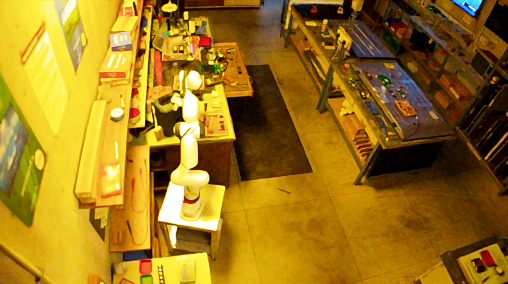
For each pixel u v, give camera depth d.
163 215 2.238
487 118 3.551
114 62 2.004
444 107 4.472
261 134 3.754
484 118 3.615
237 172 3.339
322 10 4.525
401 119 2.927
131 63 2.182
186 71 2.158
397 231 2.983
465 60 4.045
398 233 2.968
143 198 2.066
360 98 3.164
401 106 3.050
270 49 5.098
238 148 3.571
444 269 2.172
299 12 4.383
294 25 4.991
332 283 2.585
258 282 2.552
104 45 2.162
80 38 1.600
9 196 0.801
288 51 5.107
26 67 0.970
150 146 2.469
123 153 1.624
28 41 0.988
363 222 3.036
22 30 0.942
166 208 2.280
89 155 1.482
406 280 2.623
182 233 2.546
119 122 1.776
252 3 5.982
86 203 1.395
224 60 3.500
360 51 3.798
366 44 3.947
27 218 0.889
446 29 4.626
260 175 3.339
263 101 4.172
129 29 2.336
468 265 1.877
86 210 1.491
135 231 1.895
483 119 3.628
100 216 1.557
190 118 1.996
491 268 1.861
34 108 1.025
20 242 0.824
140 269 1.778
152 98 2.747
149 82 3.027
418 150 3.089
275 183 3.287
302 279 2.597
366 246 2.853
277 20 5.864
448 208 3.212
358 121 3.451
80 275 1.262
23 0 0.942
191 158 1.988
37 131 1.038
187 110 2.002
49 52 1.176
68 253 1.177
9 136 0.837
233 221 2.940
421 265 2.731
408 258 2.780
